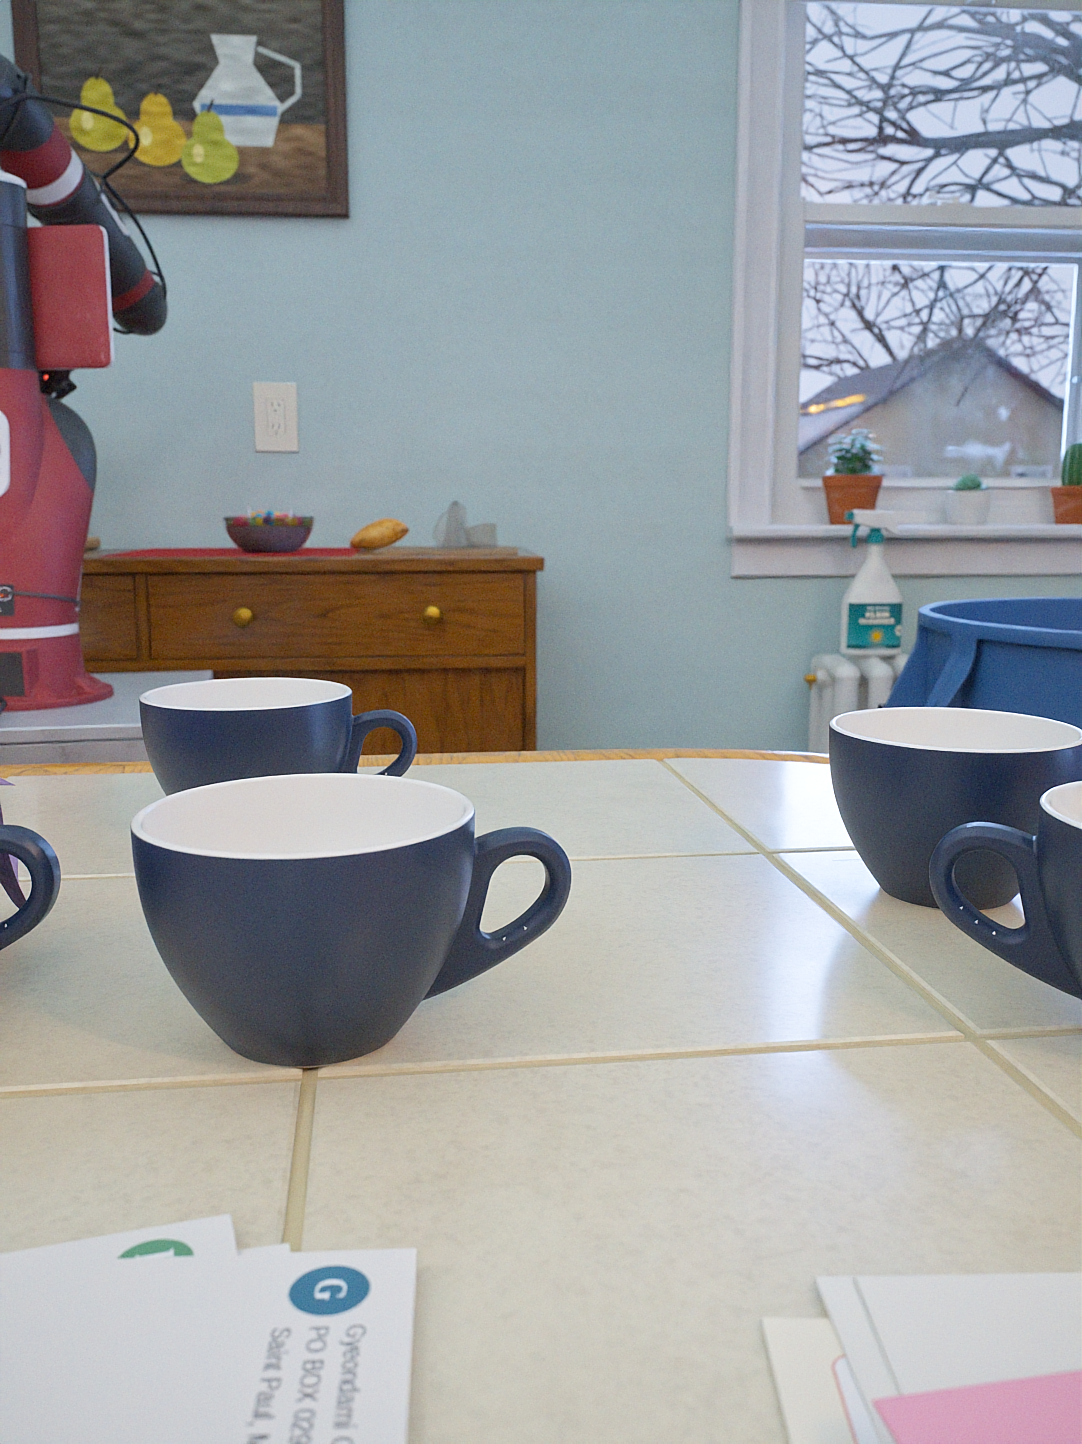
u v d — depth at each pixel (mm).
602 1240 271
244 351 2279
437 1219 279
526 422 2347
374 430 2324
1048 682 1387
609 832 609
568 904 499
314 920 322
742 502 2393
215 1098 336
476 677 1996
